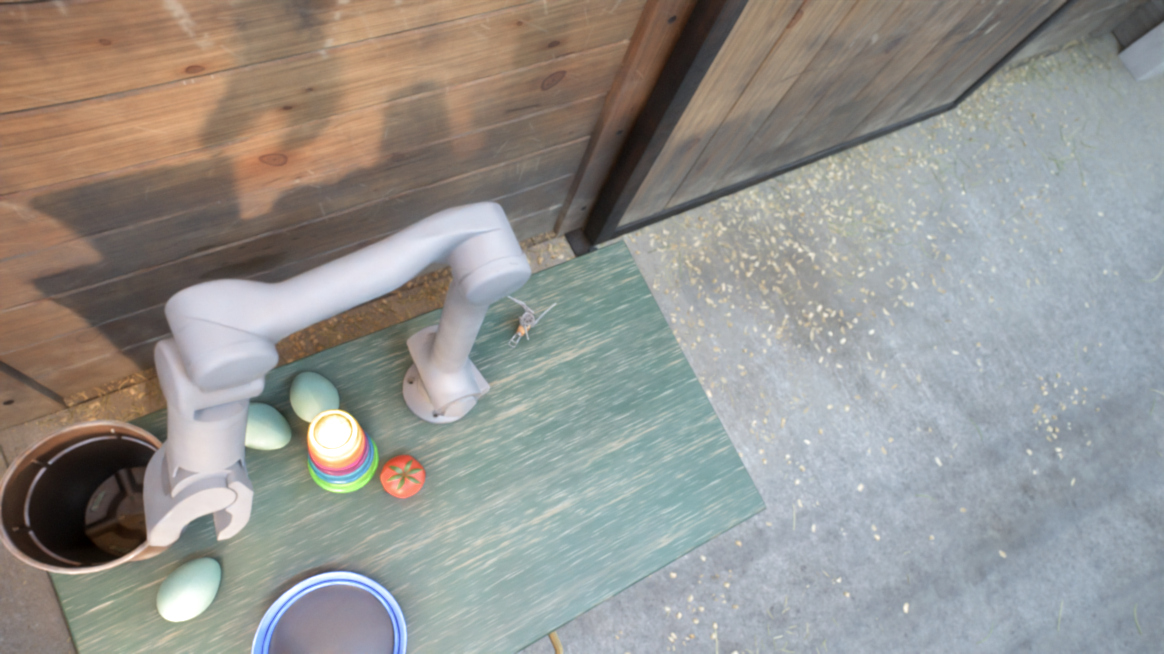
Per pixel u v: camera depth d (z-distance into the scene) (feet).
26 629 4.392
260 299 1.915
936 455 6.293
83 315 3.983
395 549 3.300
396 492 3.257
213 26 2.660
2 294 3.525
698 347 6.032
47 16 2.370
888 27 4.768
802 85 4.967
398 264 1.945
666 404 3.836
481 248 2.095
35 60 2.487
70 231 3.317
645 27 3.845
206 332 1.861
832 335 6.389
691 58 3.898
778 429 5.993
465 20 3.240
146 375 4.934
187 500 2.341
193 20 2.600
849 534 5.876
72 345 4.222
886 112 6.440
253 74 2.952
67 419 4.747
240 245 4.050
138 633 2.978
